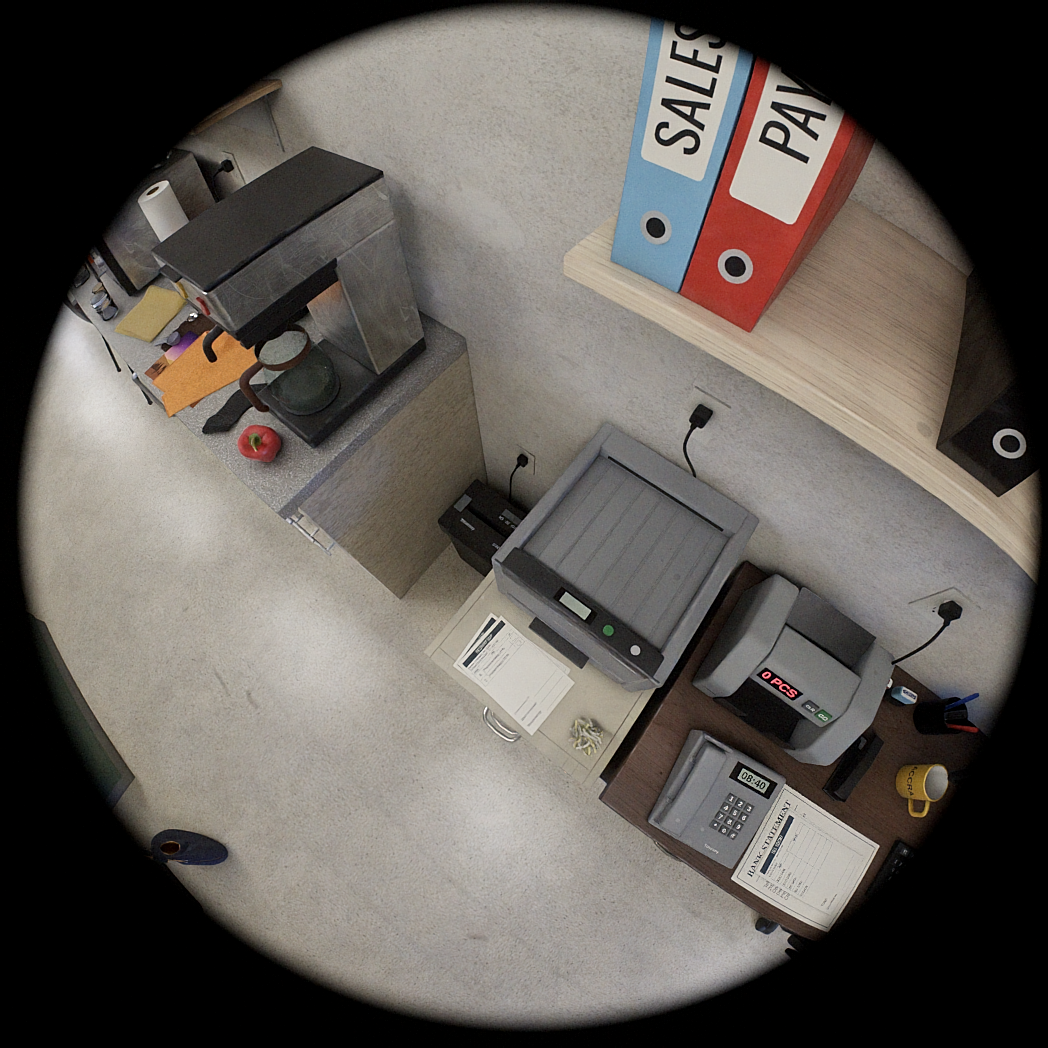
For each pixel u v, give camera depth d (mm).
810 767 847
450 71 552
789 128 194
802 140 195
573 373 929
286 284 656
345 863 1363
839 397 286
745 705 881
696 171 245
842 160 191
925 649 829
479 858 1384
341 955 1233
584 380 924
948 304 337
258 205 632
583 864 1380
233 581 1748
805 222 227
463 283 929
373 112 693
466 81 554
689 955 1252
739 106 201
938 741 855
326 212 634
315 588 1745
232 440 956
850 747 856
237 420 974
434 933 1283
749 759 794
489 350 1063
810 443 677
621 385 864
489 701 927
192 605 1703
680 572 834
